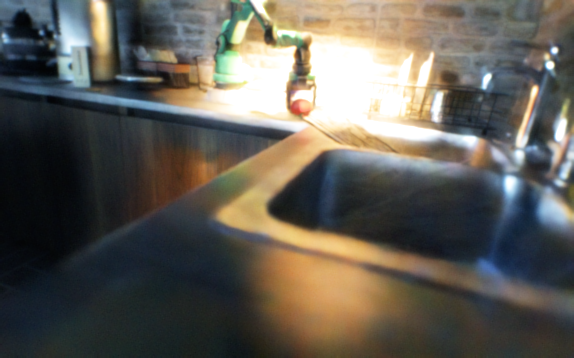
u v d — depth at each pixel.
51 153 1.368
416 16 1.275
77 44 1.432
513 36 1.185
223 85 1.155
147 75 1.444
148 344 0.141
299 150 0.621
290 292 0.244
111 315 0.156
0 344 0.185
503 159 0.717
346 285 0.257
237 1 1.349
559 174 0.546
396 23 1.303
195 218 0.343
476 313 0.237
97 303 0.163
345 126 0.864
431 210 0.634
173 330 0.150
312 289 0.249
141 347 0.139
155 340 0.143
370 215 0.678
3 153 1.486
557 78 0.905
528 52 1.162
